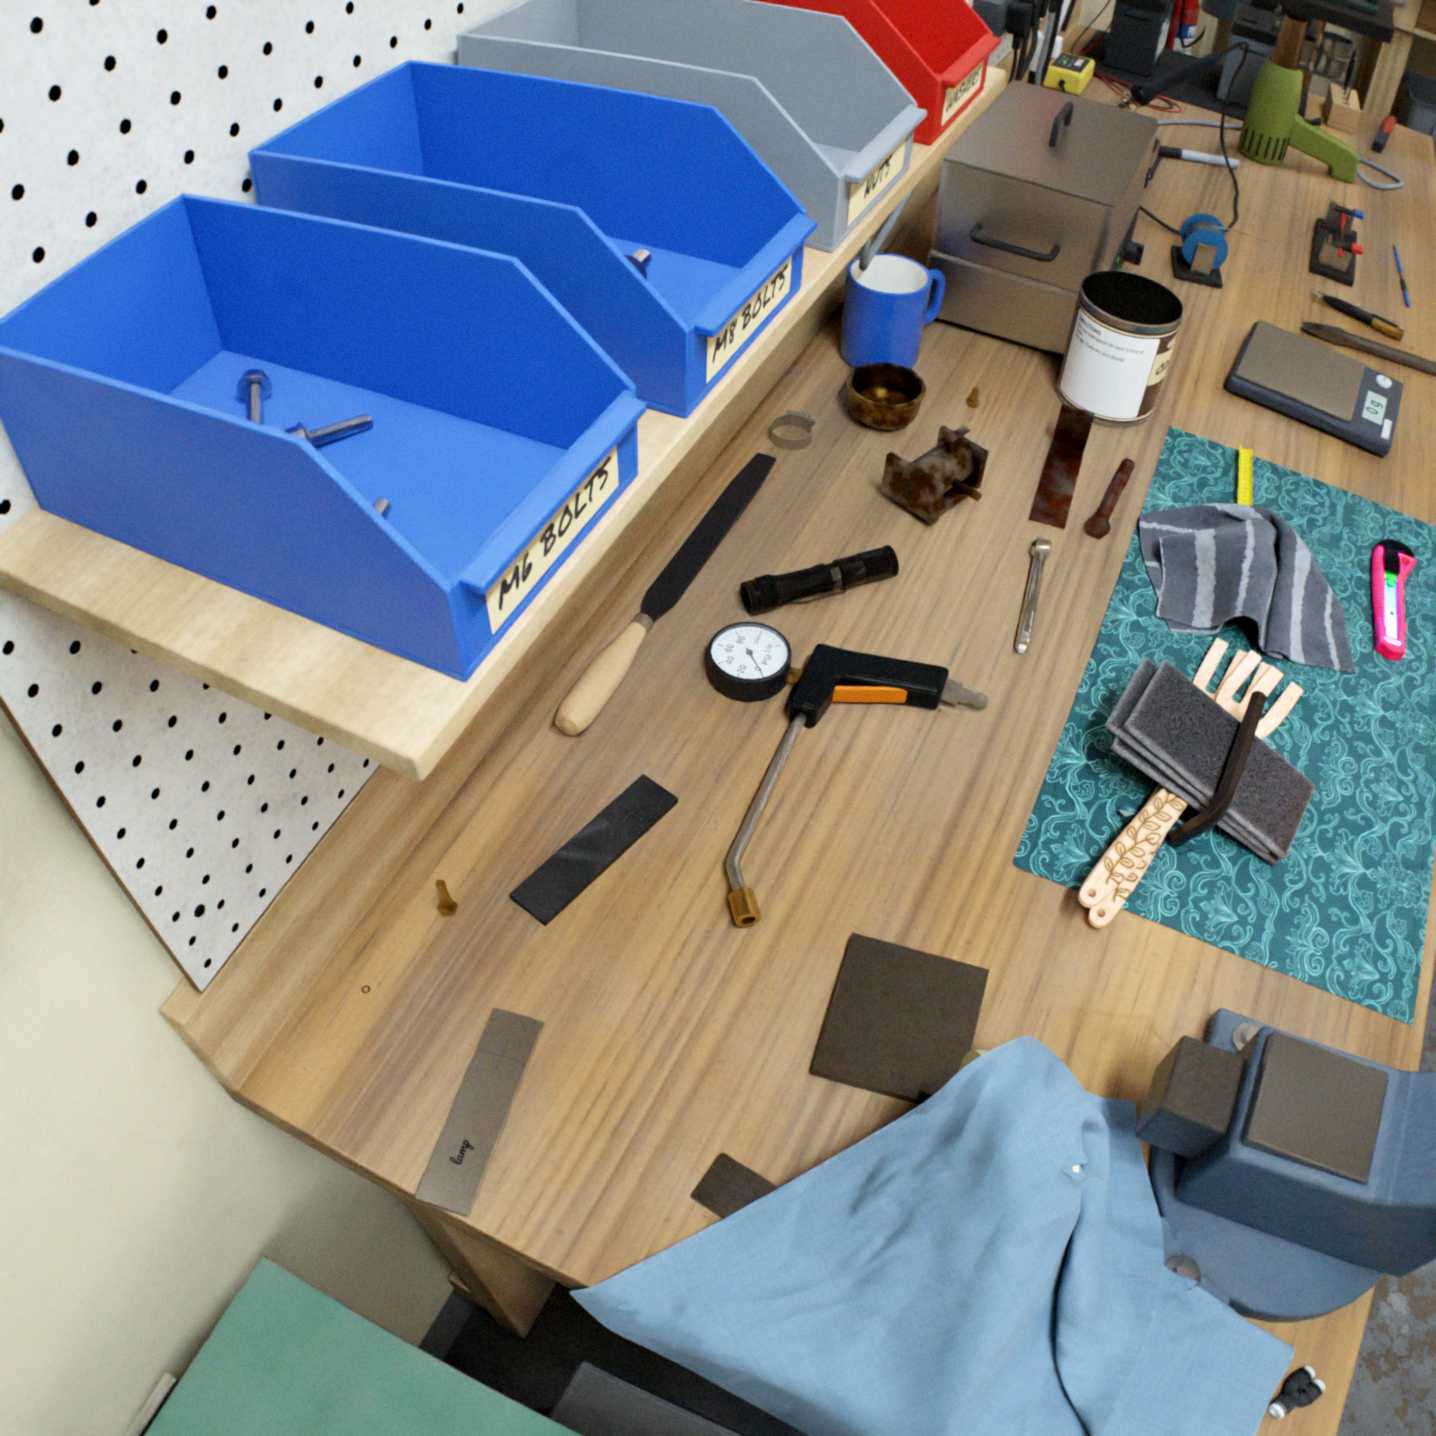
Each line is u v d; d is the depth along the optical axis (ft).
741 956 2.490
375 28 1.483
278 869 2.121
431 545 1.227
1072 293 3.651
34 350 1.175
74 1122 1.889
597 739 2.838
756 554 3.239
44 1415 2.009
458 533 1.239
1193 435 3.648
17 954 1.639
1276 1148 1.845
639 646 2.964
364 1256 3.389
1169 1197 2.102
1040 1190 1.852
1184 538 3.190
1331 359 3.854
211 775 1.838
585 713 2.782
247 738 1.896
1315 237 4.583
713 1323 2.007
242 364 1.440
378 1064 2.317
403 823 2.541
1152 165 4.855
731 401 3.423
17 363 1.078
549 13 1.777
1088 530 3.313
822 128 1.834
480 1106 2.250
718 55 1.807
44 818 1.612
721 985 2.448
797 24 1.709
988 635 3.072
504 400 1.311
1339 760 2.833
